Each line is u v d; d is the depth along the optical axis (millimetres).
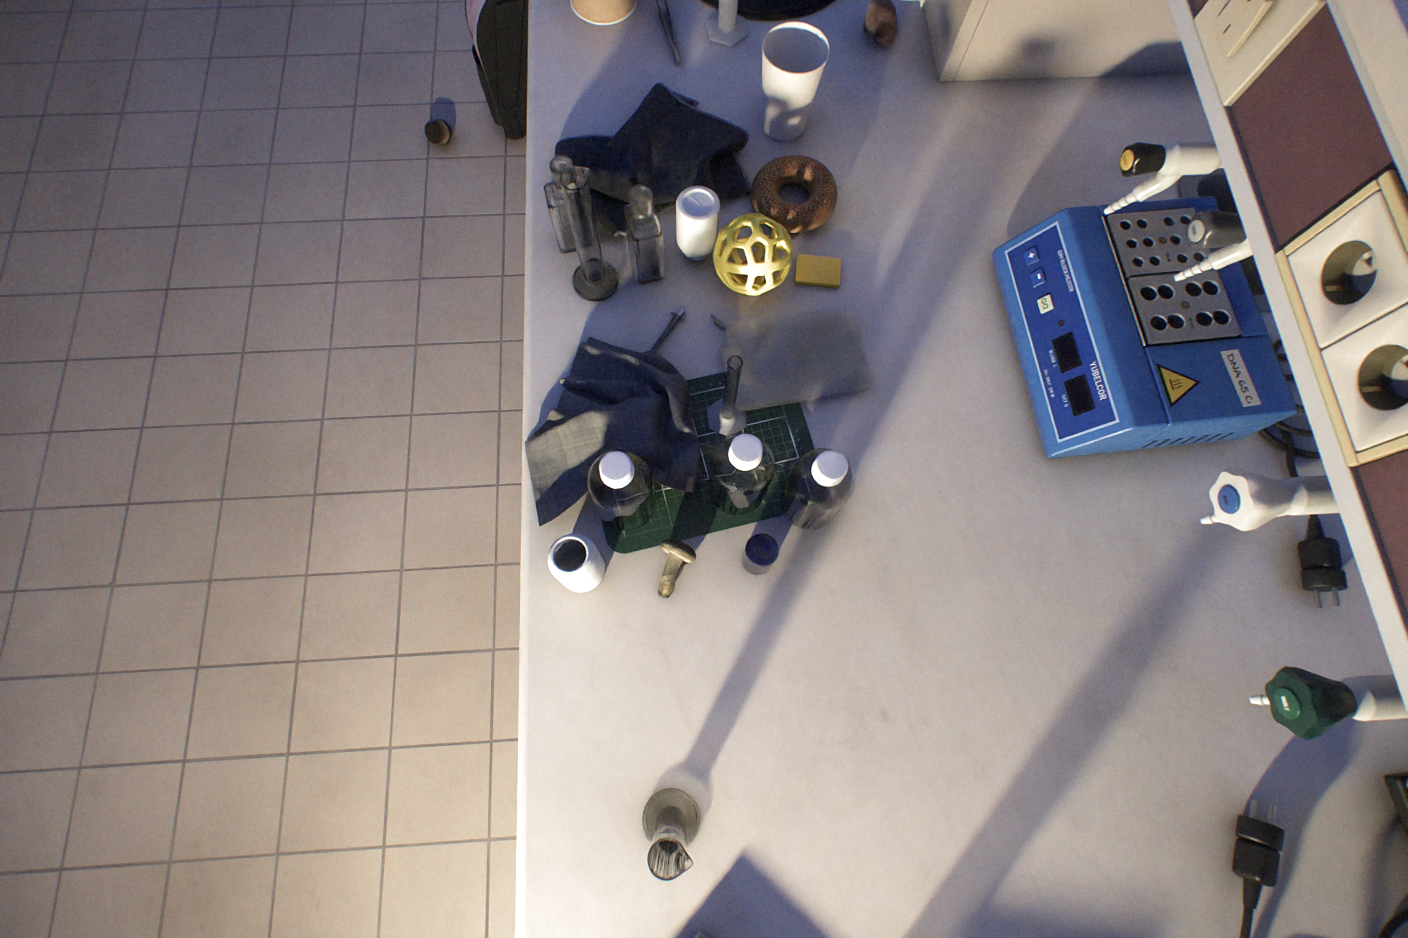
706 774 702
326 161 1984
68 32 2100
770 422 812
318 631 1605
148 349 1802
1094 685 735
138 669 1573
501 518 1692
